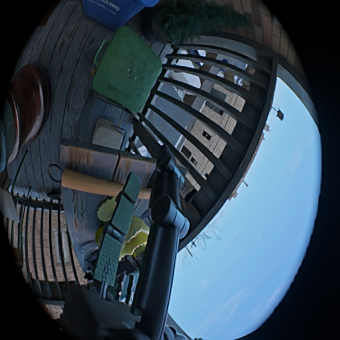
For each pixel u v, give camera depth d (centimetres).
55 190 72.2
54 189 70.4
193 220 51.6
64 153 11.3
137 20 46.4
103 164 17.9
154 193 7.2
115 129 59.4
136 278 40.3
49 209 56.7
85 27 27.2
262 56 19.7
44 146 47.5
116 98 45.9
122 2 14.8
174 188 7.1
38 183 49.9
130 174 14.5
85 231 23.6
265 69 20.0
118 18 26.7
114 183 18.8
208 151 46.7
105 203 22.6
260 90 27.3
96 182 15.6
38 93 20.0
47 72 24.2
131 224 19.4
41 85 20.1
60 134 57.8
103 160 17.5
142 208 38.7
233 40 31.2
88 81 56.0
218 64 42.5
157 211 5.3
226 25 18.4
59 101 45.1
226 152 43.0
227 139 40.0
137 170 25.2
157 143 57.5
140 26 51.5
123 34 28.1
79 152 13.3
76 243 23.2
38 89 18.8
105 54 29.8
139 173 26.3
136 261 80.3
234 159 39.8
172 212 5.1
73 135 68.6
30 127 20.2
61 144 10.3
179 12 26.4
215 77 44.1
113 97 44.6
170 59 76.1
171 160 8.4
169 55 72.5
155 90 80.0
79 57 40.2
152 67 46.9
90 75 54.4
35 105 20.6
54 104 42.4
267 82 22.6
